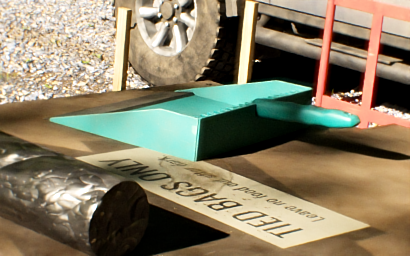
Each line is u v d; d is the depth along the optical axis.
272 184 1.247
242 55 4.046
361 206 1.204
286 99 1.433
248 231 1.099
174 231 1.082
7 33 7.231
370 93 3.421
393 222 1.165
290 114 1.352
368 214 1.181
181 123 1.300
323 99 3.548
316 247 1.077
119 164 1.264
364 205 1.208
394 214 1.189
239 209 1.158
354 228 1.136
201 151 1.303
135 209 1.002
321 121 1.332
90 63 6.642
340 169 1.325
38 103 1.481
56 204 0.990
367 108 3.434
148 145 1.330
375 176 1.311
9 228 1.051
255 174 1.276
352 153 1.394
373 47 3.397
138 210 1.005
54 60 6.614
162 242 1.052
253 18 3.996
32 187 1.011
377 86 6.760
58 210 0.988
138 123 1.333
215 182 1.234
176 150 1.309
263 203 1.182
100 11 8.274
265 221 1.131
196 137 1.292
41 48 6.895
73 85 6.109
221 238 1.076
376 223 1.157
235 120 1.347
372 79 3.411
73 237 0.982
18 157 1.038
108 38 7.357
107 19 7.937
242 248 1.056
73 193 0.984
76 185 0.988
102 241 0.982
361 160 1.368
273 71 6.850
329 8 3.487
